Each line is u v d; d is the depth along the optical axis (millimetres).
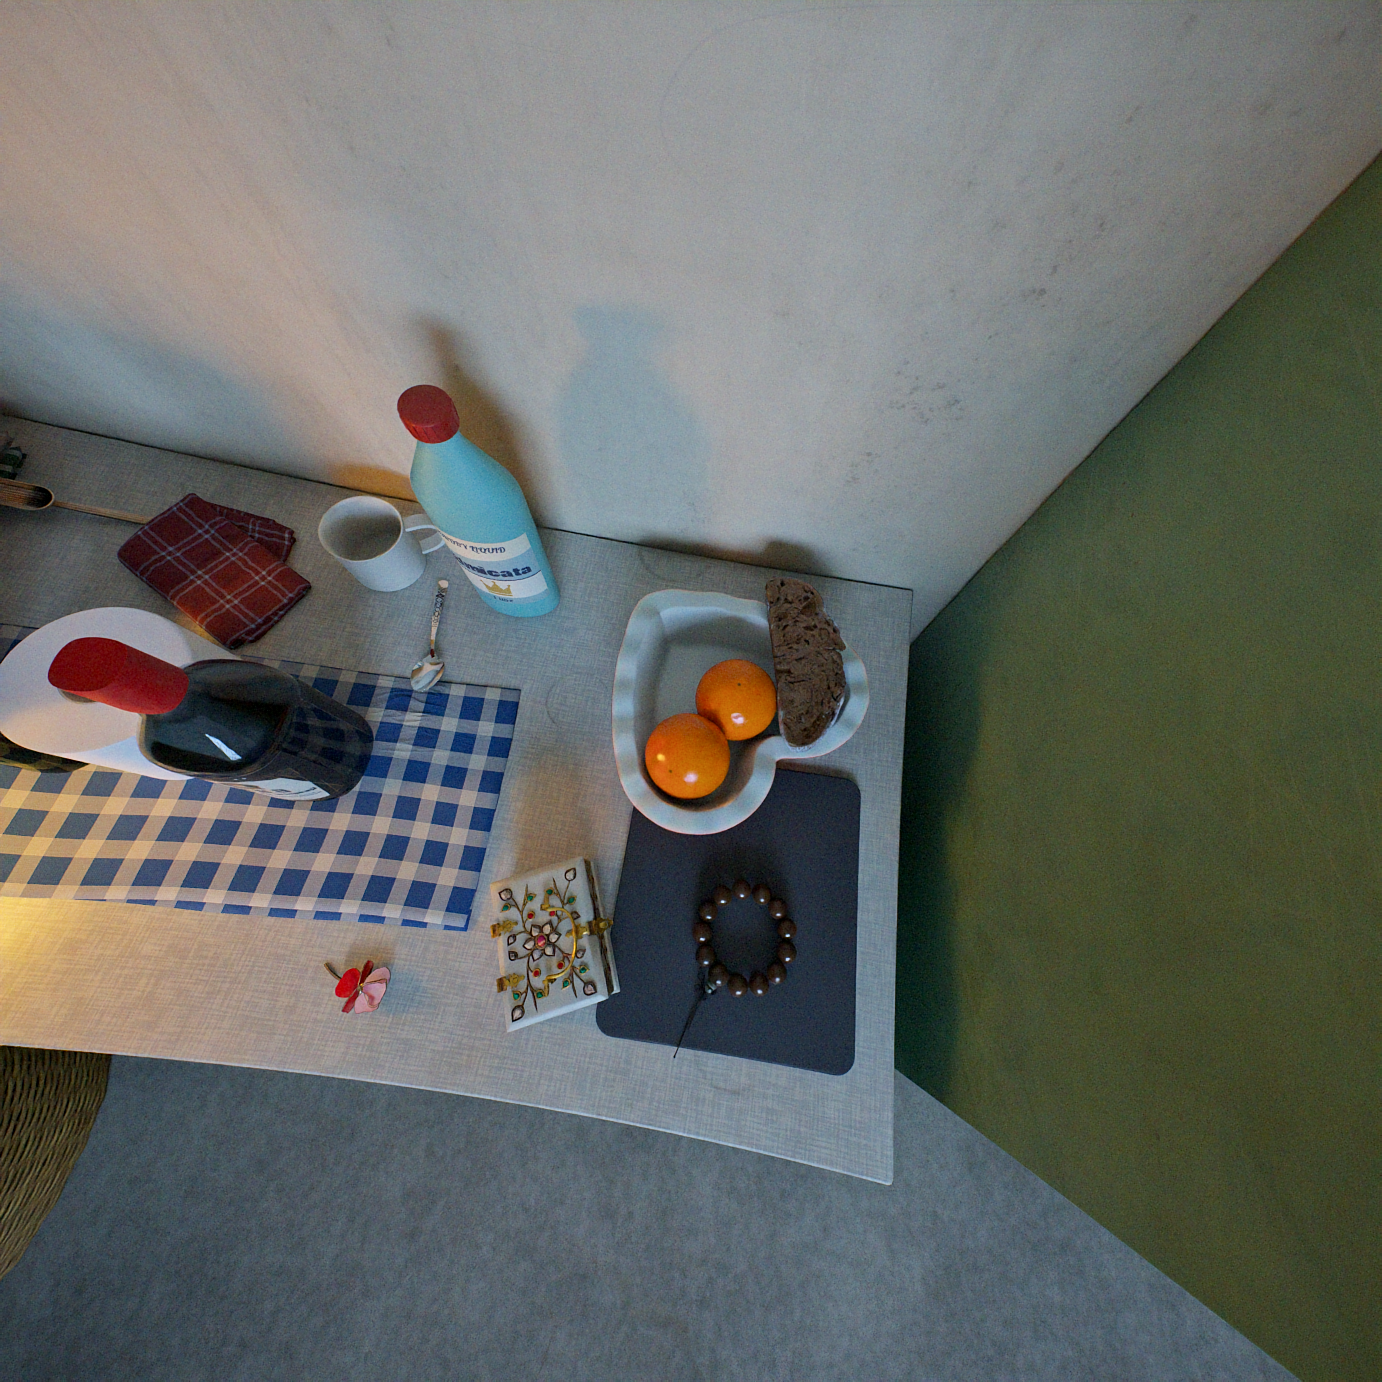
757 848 560
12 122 411
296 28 331
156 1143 1201
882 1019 521
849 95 307
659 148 338
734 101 316
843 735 546
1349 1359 237
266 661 608
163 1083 1230
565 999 459
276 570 627
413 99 344
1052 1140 384
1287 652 286
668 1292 1146
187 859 543
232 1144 1200
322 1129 1208
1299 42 282
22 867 539
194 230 442
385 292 449
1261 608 302
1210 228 338
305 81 349
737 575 665
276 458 662
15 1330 1126
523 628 633
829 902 546
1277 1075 264
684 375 459
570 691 611
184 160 402
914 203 340
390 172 378
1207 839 306
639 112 327
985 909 490
